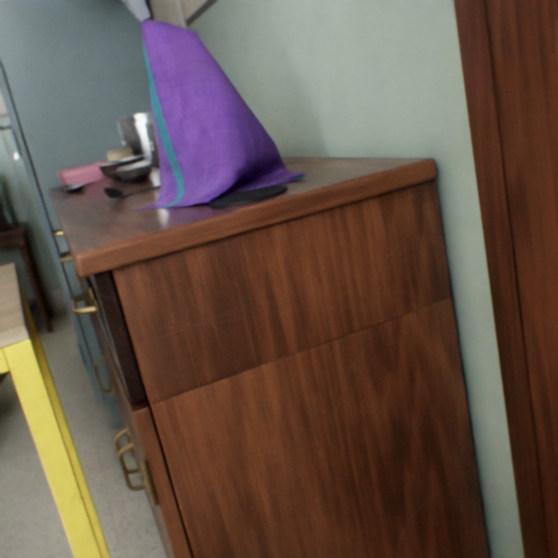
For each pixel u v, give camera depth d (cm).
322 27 100.0
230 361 74.6
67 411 243.1
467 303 84.2
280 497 80.1
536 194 61.3
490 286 72.2
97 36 196.0
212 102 82.7
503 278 69.6
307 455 80.5
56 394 109.8
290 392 78.1
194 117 83.7
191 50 83.2
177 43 83.3
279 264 74.7
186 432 74.1
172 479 74.5
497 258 69.6
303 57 109.4
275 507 80.1
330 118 106.4
